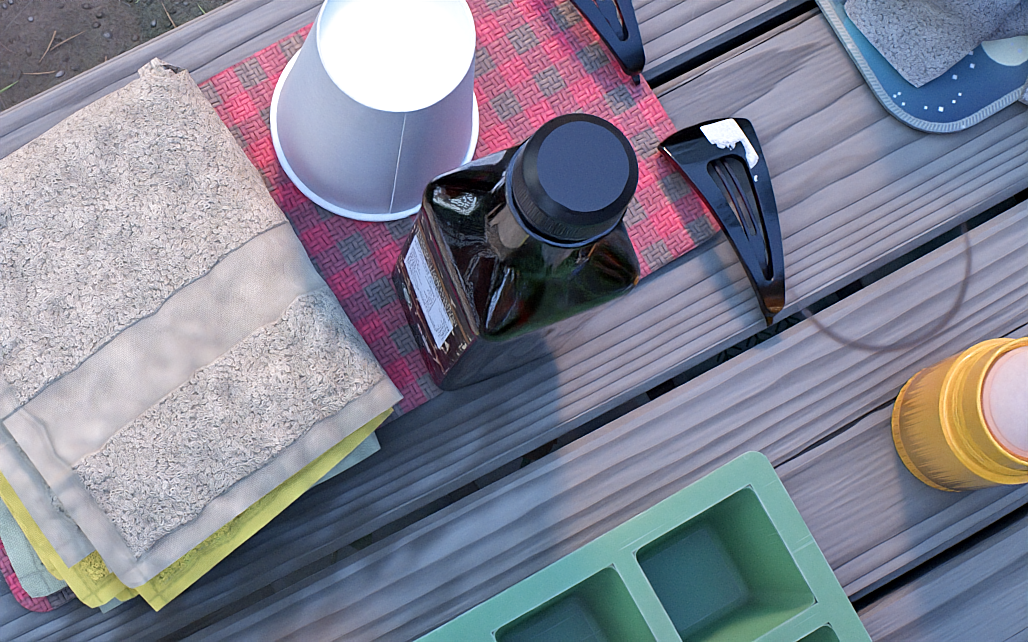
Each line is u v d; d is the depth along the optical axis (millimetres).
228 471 601
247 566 638
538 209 448
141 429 602
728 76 669
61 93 678
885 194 658
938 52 650
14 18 1552
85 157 621
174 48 680
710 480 589
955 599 626
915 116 659
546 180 445
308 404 602
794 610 586
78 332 610
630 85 667
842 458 638
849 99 666
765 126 665
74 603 640
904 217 656
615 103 666
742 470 589
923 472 624
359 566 638
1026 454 562
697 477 639
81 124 626
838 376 645
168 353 607
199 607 636
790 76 668
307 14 681
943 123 658
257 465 602
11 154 640
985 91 660
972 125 658
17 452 606
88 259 615
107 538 598
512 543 638
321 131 608
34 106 678
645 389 649
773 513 586
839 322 649
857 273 653
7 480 606
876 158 661
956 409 582
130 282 612
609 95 667
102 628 637
